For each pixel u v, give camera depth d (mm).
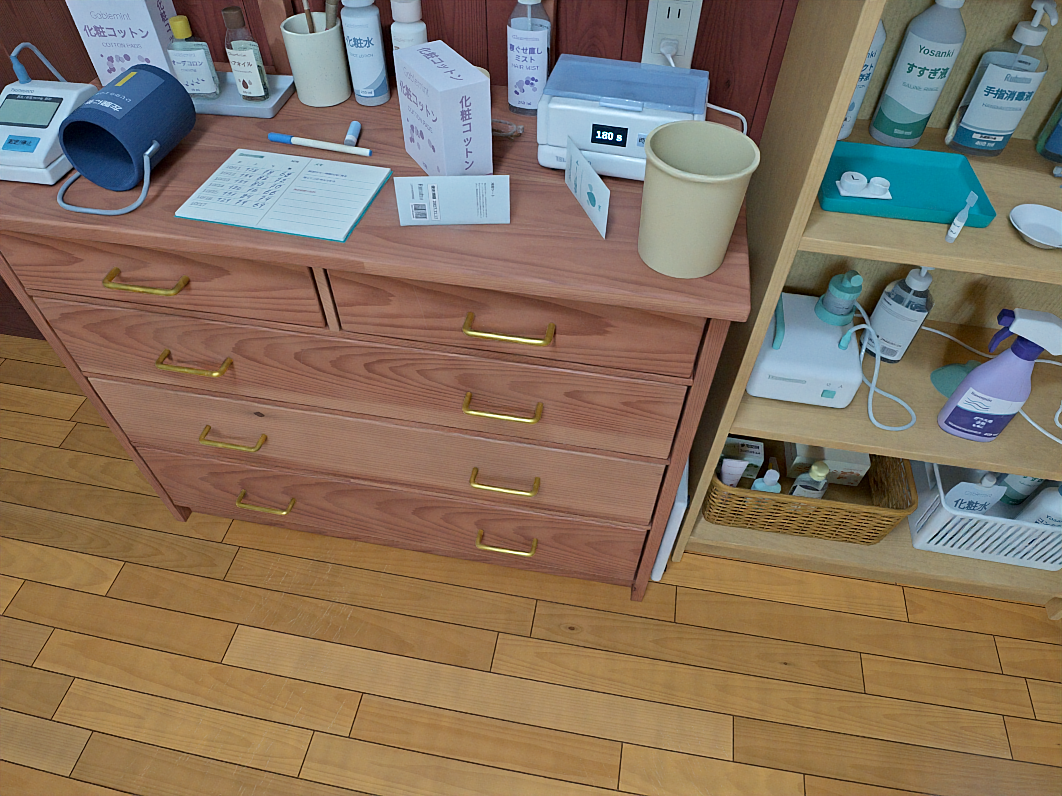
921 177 849
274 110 934
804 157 723
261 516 1300
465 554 1273
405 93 805
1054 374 1105
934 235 772
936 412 1047
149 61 962
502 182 743
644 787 1087
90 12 917
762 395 1038
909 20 847
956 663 1223
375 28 891
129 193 816
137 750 1104
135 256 828
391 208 801
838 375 985
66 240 827
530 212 800
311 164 851
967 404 967
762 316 854
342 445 1064
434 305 805
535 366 856
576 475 1016
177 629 1240
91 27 933
